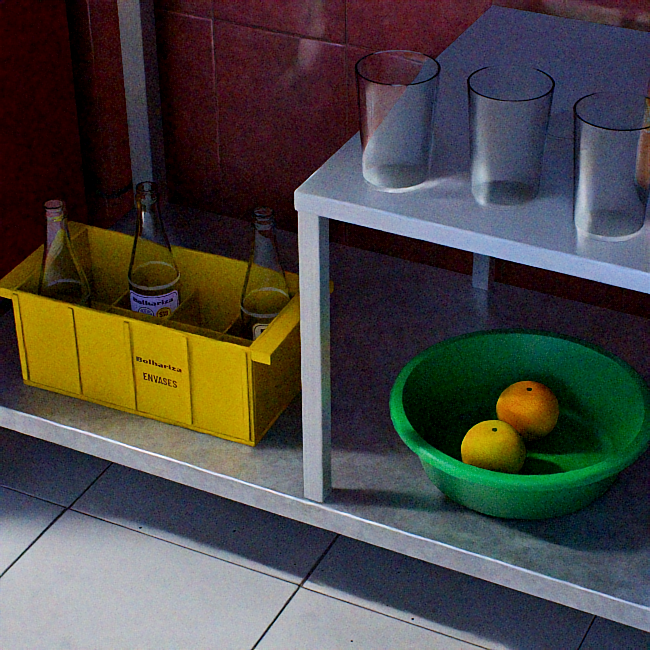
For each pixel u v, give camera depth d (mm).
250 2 2187
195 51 2270
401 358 2022
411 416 1834
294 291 1945
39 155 2293
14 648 1833
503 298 2135
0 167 2215
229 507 2035
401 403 1798
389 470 1836
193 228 2298
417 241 2261
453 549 1726
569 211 1543
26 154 2263
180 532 1997
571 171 1610
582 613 1870
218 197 2384
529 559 1709
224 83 2275
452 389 1909
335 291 2154
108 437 1893
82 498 2053
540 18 1932
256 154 2312
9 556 1963
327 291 1656
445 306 2121
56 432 1923
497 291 2150
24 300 1909
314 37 2170
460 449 1862
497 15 1941
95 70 2371
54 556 1963
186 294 2020
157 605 1889
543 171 1610
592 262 1469
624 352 2028
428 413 1882
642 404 1799
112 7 2297
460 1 2044
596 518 1763
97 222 2519
